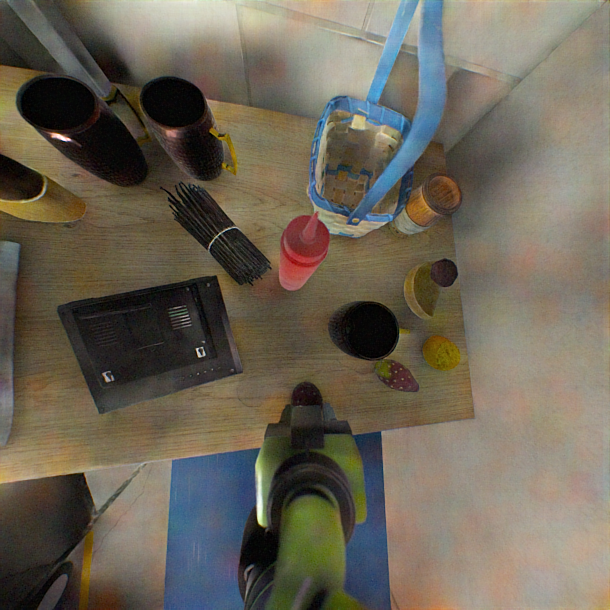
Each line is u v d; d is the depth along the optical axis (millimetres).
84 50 255
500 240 353
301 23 253
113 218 279
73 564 878
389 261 362
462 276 426
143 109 204
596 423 247
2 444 215
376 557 353
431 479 513
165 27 252
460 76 313
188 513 306
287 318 312
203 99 220
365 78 315
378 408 324
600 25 240
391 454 692
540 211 299
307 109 362
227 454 326
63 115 221
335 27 257
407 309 357
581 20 252
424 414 339
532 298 309
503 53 285
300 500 113
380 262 358
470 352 409
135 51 275
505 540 347
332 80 317
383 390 329
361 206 208
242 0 232
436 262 332
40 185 219
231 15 244
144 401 251
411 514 590
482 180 383
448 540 462
